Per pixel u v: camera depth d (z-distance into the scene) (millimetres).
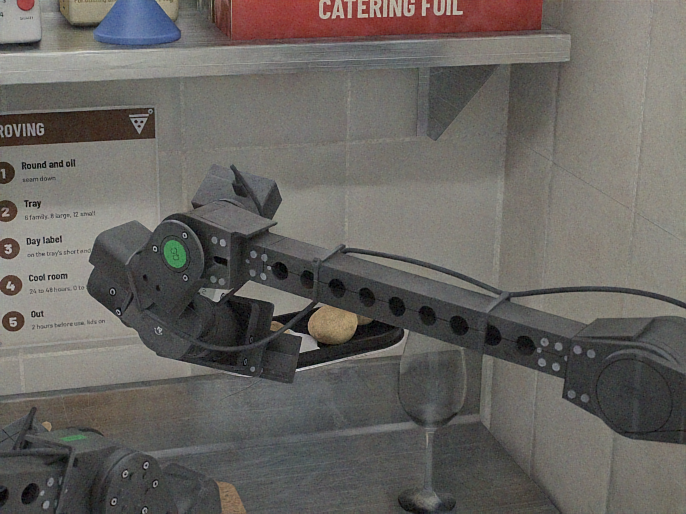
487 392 1866
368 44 1391
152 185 1633
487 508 1617
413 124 1705
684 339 916
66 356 1675
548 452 1696
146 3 1361
